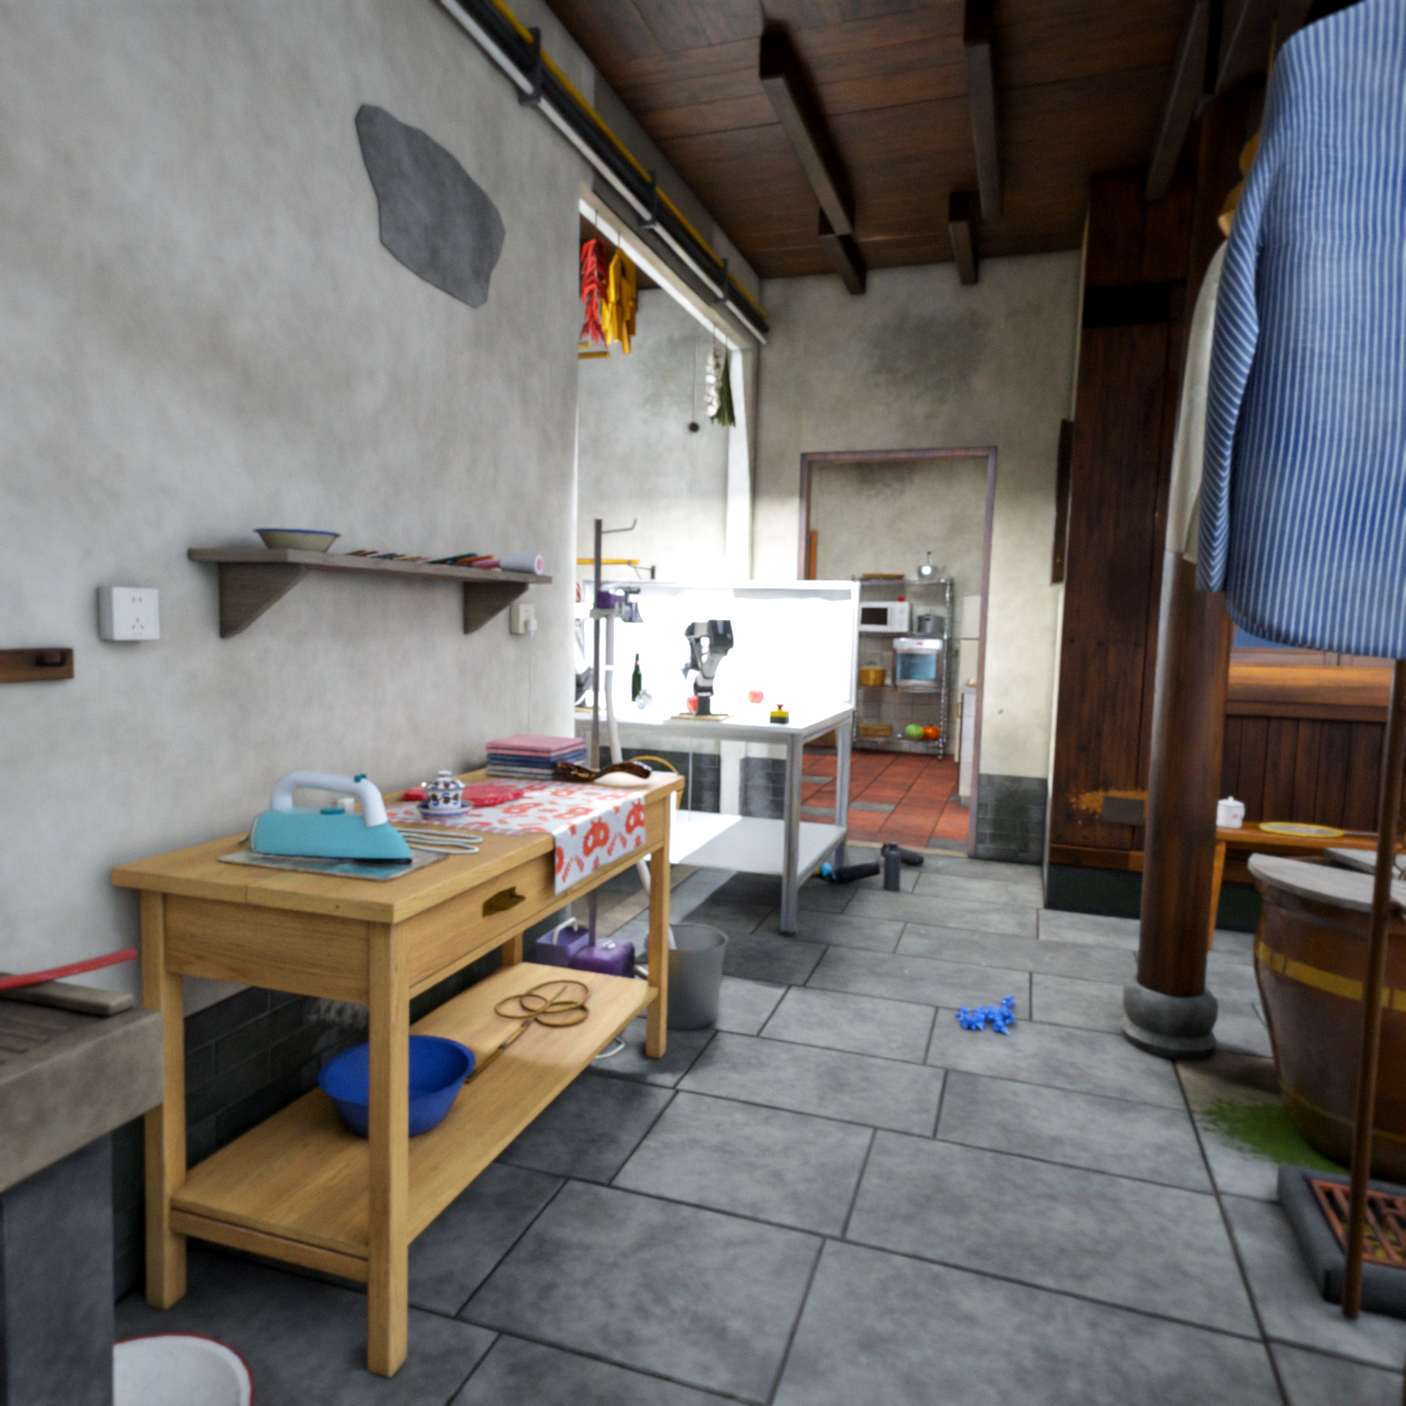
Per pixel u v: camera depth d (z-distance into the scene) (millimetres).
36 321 1512
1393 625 1084
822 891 4404
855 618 4597
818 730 4030
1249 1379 1634
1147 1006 2829
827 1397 1563
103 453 1626
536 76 2774
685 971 2863
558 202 3051
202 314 1799
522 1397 1548
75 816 1612
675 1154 2234
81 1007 1022
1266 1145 2355
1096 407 4006
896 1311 1756
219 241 1829
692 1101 2477
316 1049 2194
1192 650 2729
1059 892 4204
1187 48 2882
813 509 9241
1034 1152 2289
